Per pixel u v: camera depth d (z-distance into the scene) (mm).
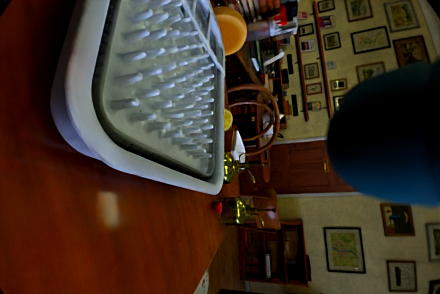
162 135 258
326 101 3687
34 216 158
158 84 248
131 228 255
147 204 288
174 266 336
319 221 3464
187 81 352
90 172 209
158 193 315
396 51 3406
